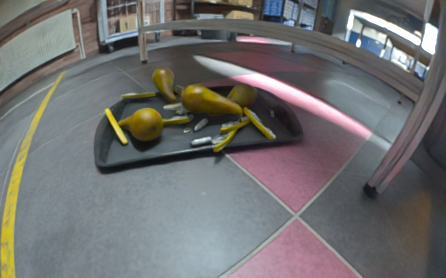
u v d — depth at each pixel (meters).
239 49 1.165
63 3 0.802
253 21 0.267
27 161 0.275
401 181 0.307
